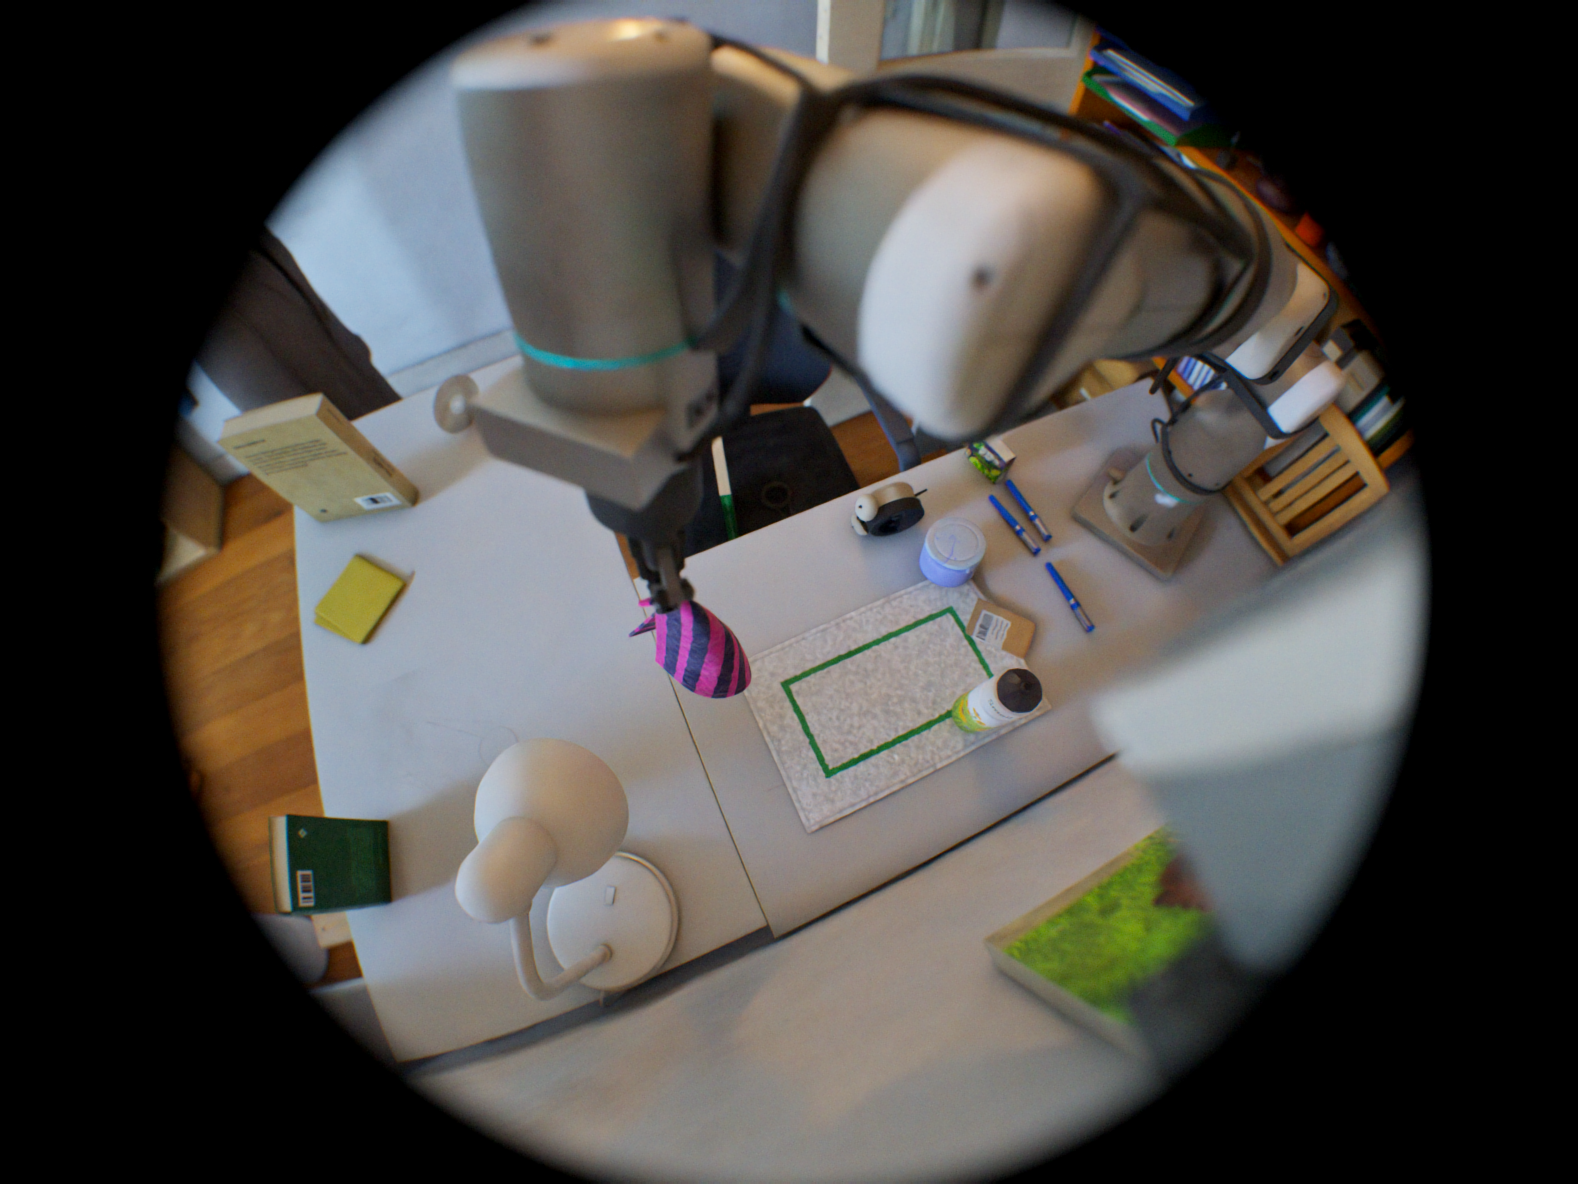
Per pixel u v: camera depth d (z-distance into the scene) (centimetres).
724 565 95.9
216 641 164.3
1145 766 10.0
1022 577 95.3
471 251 171.3
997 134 14.9
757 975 60.1
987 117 14.7
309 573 94.9
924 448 183.9
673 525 34.5
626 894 72.6
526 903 42.0
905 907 60.6
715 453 106.4
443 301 181.3
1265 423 65.8
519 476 103.2
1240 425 69.4
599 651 89.6
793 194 18.3
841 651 89.4
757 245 19.7
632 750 83.4
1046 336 17.8
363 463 86.9
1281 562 95.0
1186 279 22.6
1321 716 6.1
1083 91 96.8
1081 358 20.1
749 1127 26.5
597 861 50.7
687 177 19.4
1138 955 22.7
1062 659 89.5
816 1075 30.1
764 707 85.7
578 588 94.0
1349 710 5.6
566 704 86.1
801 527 99.0
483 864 40.9
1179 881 27.5
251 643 164.4
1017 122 14.3
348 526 98.9
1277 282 29.1
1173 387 135.9
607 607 92.7
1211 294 24.8
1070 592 92.7
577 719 85.2
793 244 19.0
